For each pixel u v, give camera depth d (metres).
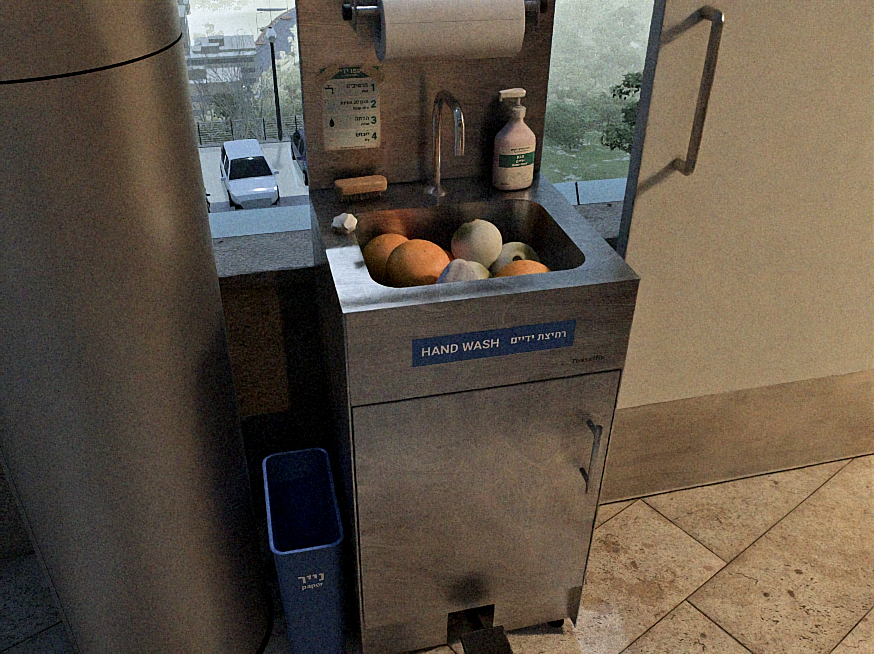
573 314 1.206
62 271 0.993
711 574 1.814
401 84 1.399
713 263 1.656
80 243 0.984
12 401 1.102
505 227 1.469
